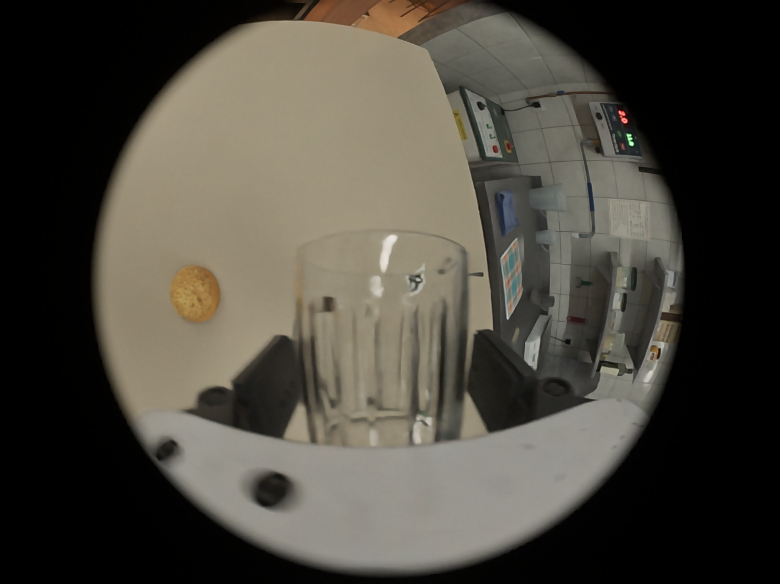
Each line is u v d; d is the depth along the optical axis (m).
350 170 0.380
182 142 0.190
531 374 0.055
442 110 0.529
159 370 0.197
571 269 1.125
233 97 0.221
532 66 0.556
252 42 0.194
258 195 0.287
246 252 0.287
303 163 0.324
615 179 0.704
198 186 0.225
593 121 0.621
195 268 0.224
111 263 0.138
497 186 0.771
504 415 0.059
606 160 0.701
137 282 0.176
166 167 0.183
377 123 0.402
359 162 0.389
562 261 1.158
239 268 0.283
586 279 1.060
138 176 0.151
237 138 0.247
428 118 0.494
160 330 0.204
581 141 0.732
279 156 0.297
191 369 0.235
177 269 0.221
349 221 0.391
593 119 0.594
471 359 0.093
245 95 0.233
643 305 0.751
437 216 0.537
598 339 1.053
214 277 0.248
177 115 0.167
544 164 1.011
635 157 0.489
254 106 0.249
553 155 0.943
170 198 0.199
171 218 0.206
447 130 0.546
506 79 0.749
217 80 0.189
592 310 1.073
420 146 0.483
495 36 0.388
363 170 0.396
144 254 0.182
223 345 0.271
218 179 0.244
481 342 0.083
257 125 0.262
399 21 1.387
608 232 0.857
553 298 1.196
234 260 0.277
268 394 0.064
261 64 0.228
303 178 0.328
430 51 0.534
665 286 0.474
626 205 0.703
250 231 0.288
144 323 0.185
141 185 0.159
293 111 0.293
